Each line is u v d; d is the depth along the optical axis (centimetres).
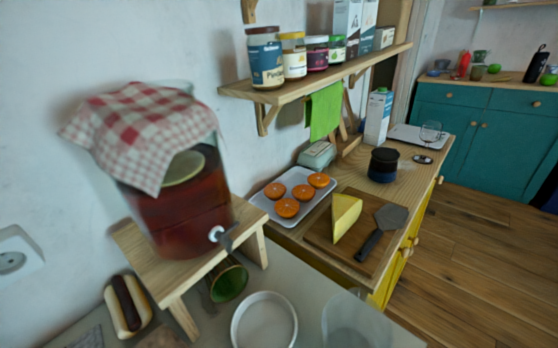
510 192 181.4
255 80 47.7
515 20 171.0
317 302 47.7
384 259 54.6
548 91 144.8
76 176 41.4
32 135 35.7
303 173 86.8
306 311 46.5
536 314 118.5
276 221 65.2
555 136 152.7
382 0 87.8
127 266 53.9
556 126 149.9
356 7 66.1
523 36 171.8
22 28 31.9
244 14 55.6
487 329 114.9
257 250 51.7
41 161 37.4
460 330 115.5
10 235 34.8
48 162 38.1
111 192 46.5
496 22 177.5
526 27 169.0
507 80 160.8
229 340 43.3
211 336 44.1
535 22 165.4
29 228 38.8
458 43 196.8
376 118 94.5
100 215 46.3
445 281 136.4
